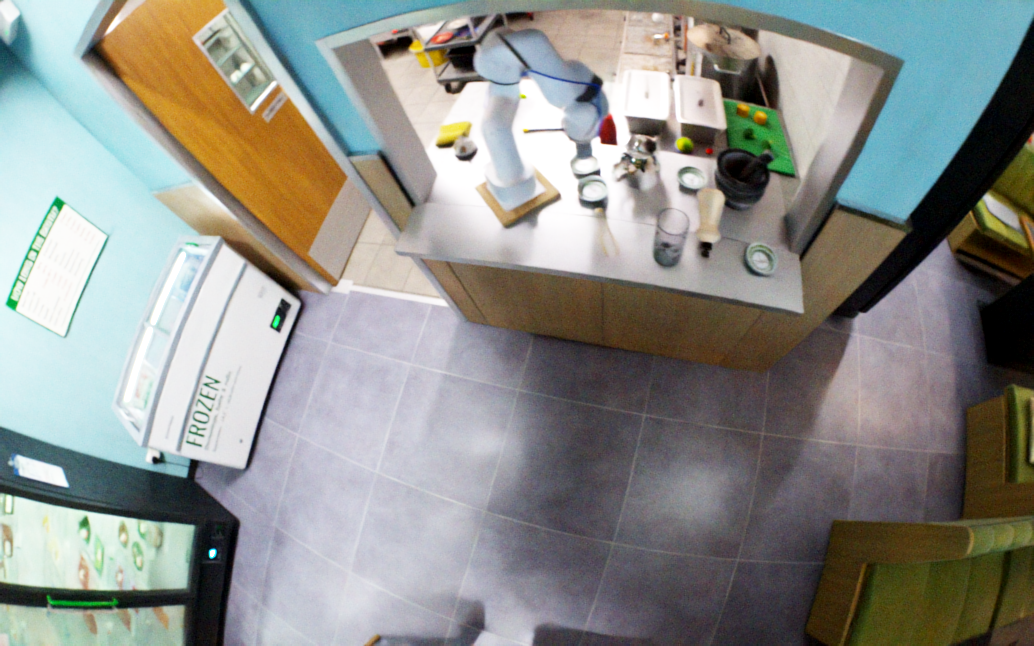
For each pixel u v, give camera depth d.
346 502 1.802
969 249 1.375
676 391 1.709
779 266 0.865
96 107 0.826
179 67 0.962
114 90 0.739
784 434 1.496
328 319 2.291
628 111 1.177
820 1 0.312
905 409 1.321
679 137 1.216
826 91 0.774
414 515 1.717
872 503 1.209
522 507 1.646
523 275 1.427
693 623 1.246
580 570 1.474
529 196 1.078
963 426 1.130
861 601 0.815
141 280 1.595
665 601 1.327
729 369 1.687
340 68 0.707
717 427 1.597
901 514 1.118
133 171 1.348
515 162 0.977
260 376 2.046
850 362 1.521
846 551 1.043
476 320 2.022
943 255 1.529
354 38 0.623
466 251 1.075
